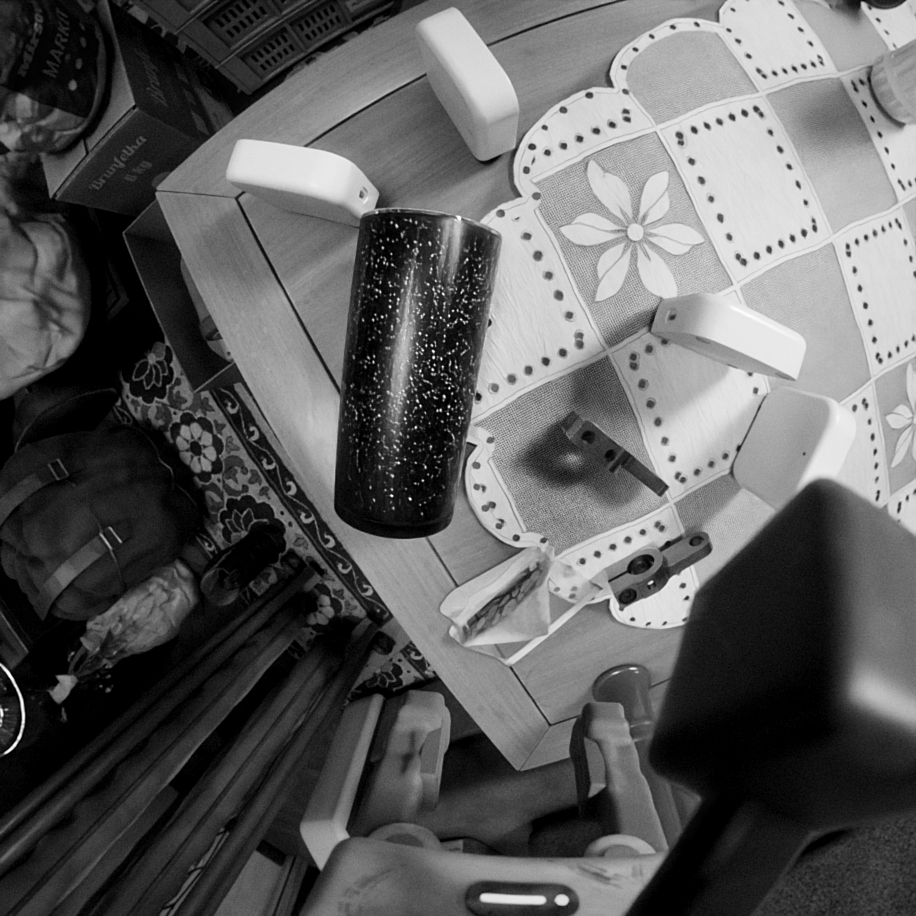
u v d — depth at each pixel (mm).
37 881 155
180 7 340
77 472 597
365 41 199
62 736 679
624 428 250
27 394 590
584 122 203
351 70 205
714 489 255
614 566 268
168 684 478
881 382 221
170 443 840
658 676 300
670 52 183
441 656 307
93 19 282
